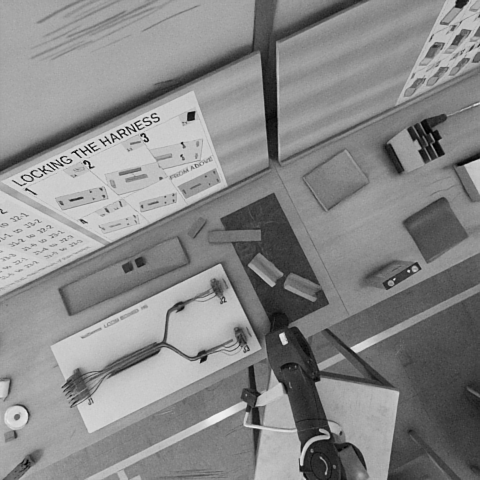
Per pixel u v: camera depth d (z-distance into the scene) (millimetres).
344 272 695
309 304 690
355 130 703
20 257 590
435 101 714
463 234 693
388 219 701
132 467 1507
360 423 666
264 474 661
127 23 307
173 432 1514
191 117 466
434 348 1530
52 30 278
